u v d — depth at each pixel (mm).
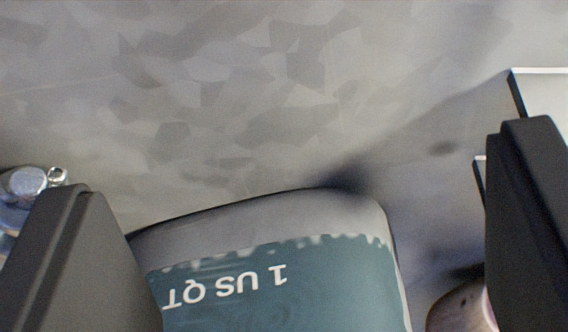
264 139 191
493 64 171
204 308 198
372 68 168
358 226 204
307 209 206
